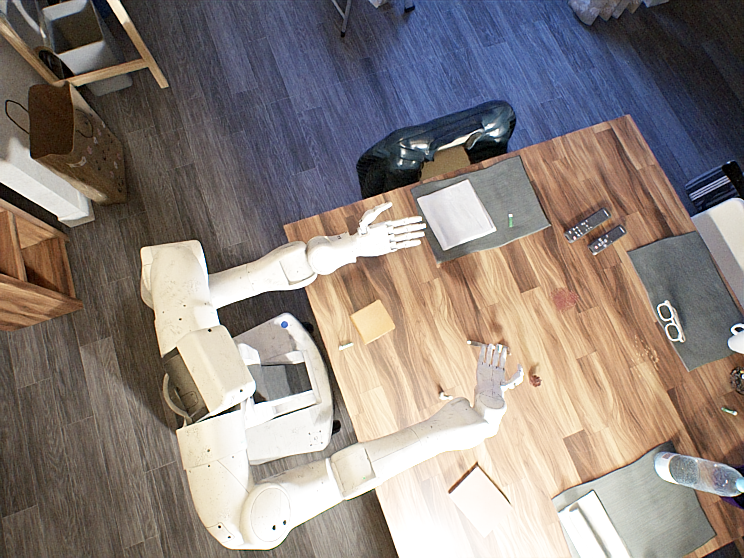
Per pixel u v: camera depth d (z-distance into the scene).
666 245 1.408
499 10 2.593
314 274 1.021
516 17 2.586
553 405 1.259
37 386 1.910
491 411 0.997
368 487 0.837
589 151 1.489
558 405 1.260
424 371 1.266
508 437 1.229
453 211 1.396
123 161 2.180
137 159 2.220
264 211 2.180
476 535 1.159
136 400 1.917
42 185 1.771
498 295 1.337
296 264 0.990
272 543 0.643
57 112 1.915
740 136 2.446
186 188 2.192
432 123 1.416
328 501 0.795
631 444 1.241
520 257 1.374
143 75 2.352
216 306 1.017
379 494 1.174
